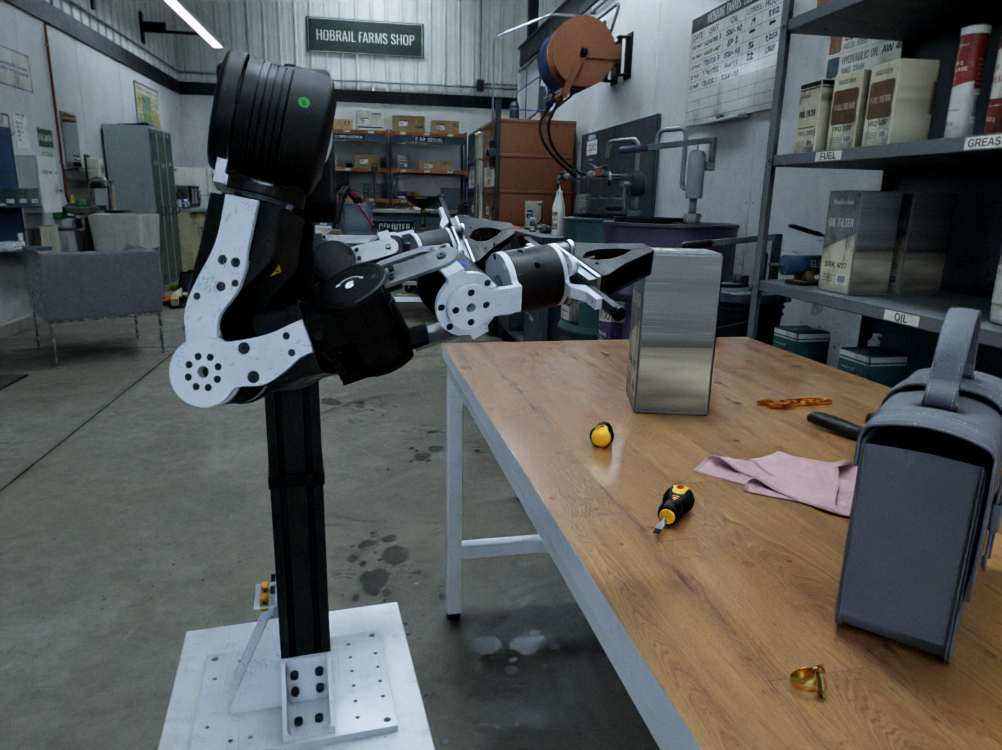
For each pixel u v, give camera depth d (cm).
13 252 514.3
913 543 54.0
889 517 54.8
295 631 86.6
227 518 243.0
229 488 267.7
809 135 199.1
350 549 223.5
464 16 1089.5
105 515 243.2
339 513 248.7
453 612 186.3
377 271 57.5
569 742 145.9
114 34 775.4
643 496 85.4
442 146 1131.1
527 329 459.7
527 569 213.8
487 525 242.0
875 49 232.6
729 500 84.8
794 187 280.0
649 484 89.0
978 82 149.2
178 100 1039.0
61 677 162.0
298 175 58.3
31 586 198.8
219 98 54.2
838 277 188.4
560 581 207.5
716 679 52.8
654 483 89.4
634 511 81.2
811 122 198.0
